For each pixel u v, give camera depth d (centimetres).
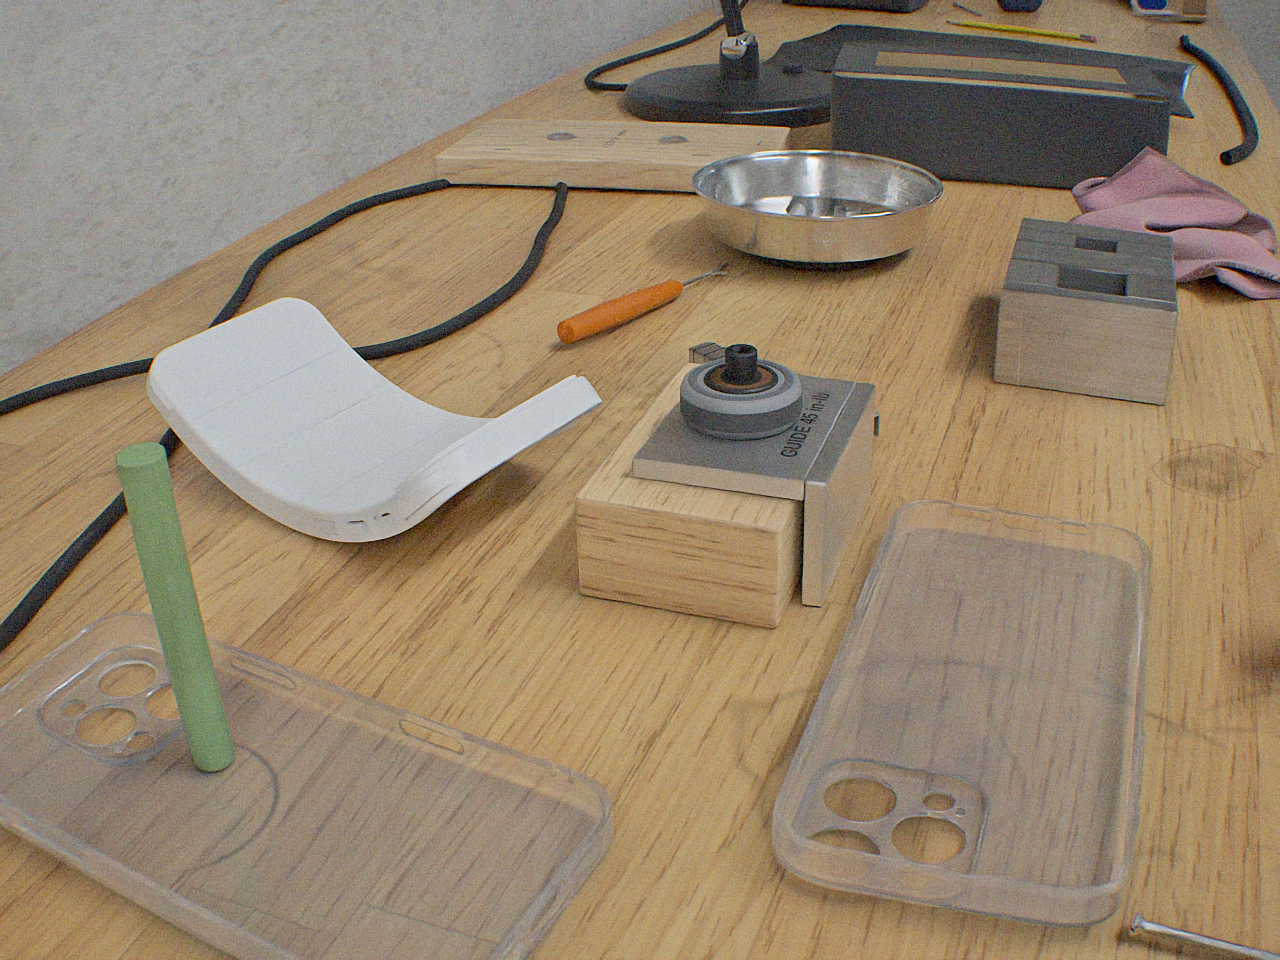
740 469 36.8
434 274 64.2
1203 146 87.0
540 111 96.1
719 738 32.8
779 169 69.5
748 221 60.7
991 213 71.3
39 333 59.9
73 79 58.7
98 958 26.2
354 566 40.5
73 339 58.9
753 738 32.8
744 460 37.2
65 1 57.0
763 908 27.6
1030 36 127.5
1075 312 48.6
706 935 27.0
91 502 44.6
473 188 77.8
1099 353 49.0
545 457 46.6
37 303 59.4
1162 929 25.5
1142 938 25.9
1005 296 49.3
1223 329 56.1
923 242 66.8
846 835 29.5
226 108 70.8
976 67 83.1
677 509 36.3
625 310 56.4
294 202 78.8
